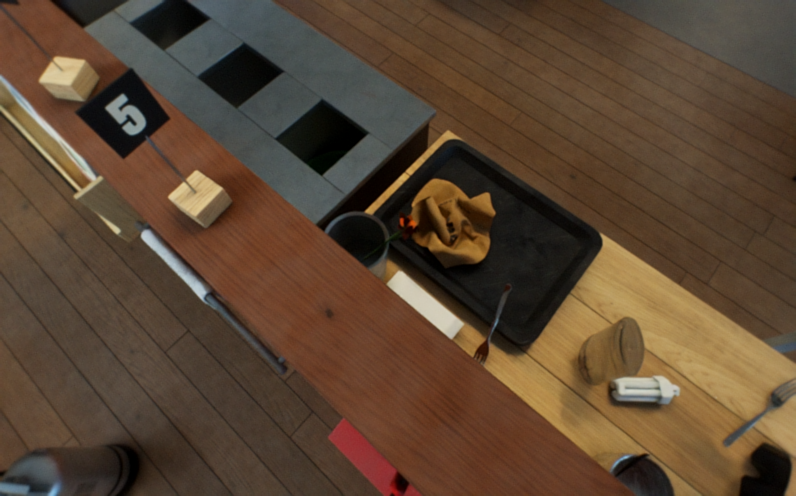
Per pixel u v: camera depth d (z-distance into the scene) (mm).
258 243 558
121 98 402
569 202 2003
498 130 2177
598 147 2128
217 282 537
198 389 1680
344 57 1099
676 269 1863
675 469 757
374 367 493
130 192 591
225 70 1206
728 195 2012
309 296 528
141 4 1187
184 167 607
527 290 868
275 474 1554
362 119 1017
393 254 929
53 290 1847
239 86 1278
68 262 1900
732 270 1859
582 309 876
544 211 936
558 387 814
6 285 1857
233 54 1123
